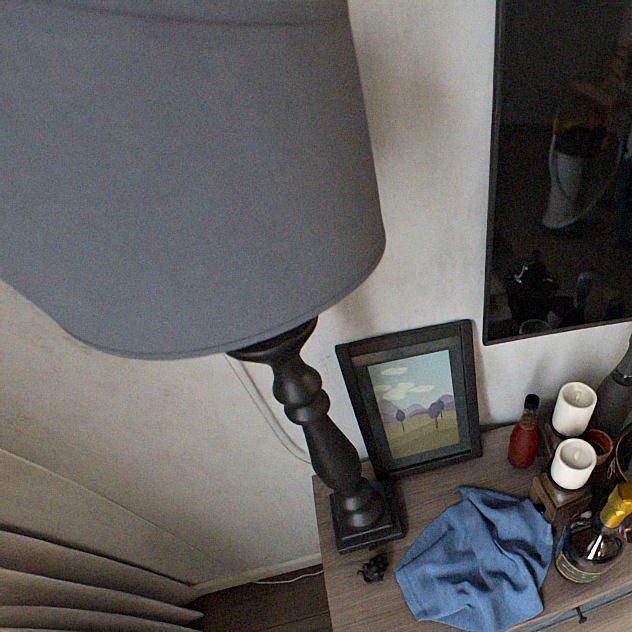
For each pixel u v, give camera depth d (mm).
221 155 167
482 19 351
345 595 689
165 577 990
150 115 147
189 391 579
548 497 731
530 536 763
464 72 380
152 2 132
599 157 449
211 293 209
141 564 919
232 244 196
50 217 161
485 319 615
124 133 147
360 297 569
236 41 150
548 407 995
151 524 764
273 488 866
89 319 207
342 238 251
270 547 1082
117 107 142
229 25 147
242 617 1129
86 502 683
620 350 904
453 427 811
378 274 549
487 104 413
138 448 627
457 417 798
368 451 758
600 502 804
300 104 181
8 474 577
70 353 465
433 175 461
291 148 188
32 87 132
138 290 193
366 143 248
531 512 784
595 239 554
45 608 675
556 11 322
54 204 157
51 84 133
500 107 371
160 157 156
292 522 1014
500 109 373
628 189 499
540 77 359
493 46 370
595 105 397
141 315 205
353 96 216
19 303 407
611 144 440
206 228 184
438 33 349
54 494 640
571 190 477
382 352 652
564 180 462
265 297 230
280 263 223
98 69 134
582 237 544
